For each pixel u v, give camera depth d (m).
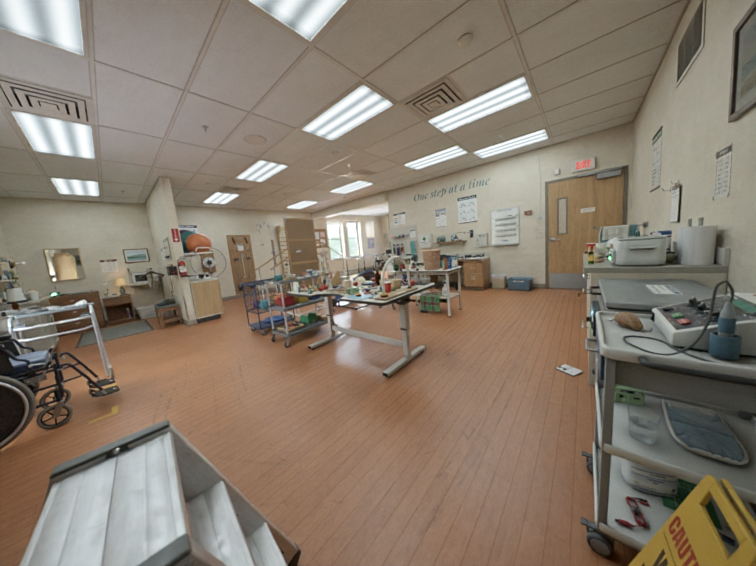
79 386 2.536
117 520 0.405
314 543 0.968
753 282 1.105
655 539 0.633
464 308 4.126
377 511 1.068
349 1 1.582
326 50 1.970
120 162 3.606
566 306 3.701
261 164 4.239
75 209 5.167
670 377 0.683
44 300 3.514
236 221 7.631
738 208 1.223
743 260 1.179
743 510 0.471
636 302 1.042
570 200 4.528
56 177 3.878
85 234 5.282
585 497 1.038
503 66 2.345
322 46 1.928
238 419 1.783
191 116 2.671
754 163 1.106
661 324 0.827
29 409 1.730
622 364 0.747
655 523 0.818
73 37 1.625
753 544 0.419
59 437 1.745
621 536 0.788
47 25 1.524
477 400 1.747
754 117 1.105
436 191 6.255
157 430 0.606
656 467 0.708
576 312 3.390
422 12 1.716
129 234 5.813
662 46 2.235
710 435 0.766
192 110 2.568
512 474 1.176
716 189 1.429
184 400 2.099
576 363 2.099
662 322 0.818
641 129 3.347
